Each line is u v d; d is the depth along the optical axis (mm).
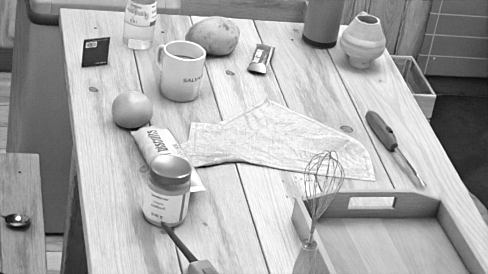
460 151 4052
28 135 3161
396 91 2669
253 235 2138
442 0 4174
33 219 2600
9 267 2454
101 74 2532
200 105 2488
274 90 2589
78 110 2399
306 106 2552
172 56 2442
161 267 2022
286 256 2101
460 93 4388
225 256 2074
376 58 2713
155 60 2533
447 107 4296
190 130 2392
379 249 2145
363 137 2481
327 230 2169
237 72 2631
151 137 2267
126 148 2310
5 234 2542
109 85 2499
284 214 2207
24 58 3131
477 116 4274
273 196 2250
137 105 2337
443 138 4107
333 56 2764
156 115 2428
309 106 2554
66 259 2944
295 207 2172
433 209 2246
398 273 2094
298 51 2758
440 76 4338
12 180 2708
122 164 2262
